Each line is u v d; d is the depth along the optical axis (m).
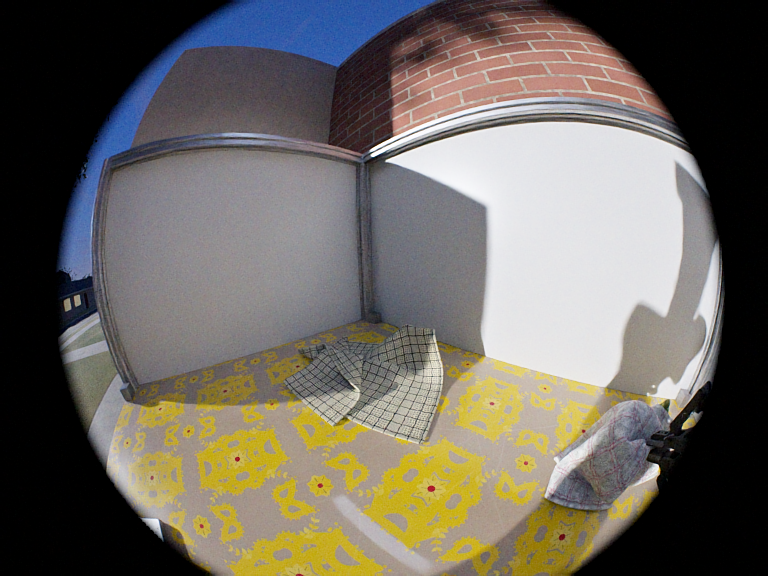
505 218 0.363
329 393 0.342
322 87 0.697
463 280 0.474
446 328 0.538
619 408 0.084
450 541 0.077
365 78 0.564
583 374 0.267
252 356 0.457
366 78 0.560
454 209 0.449
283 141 0.391
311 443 0.226
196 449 0.133
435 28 0.226
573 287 0.280
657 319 0.114
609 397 0.186
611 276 0.209
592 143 0.153
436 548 0.071
